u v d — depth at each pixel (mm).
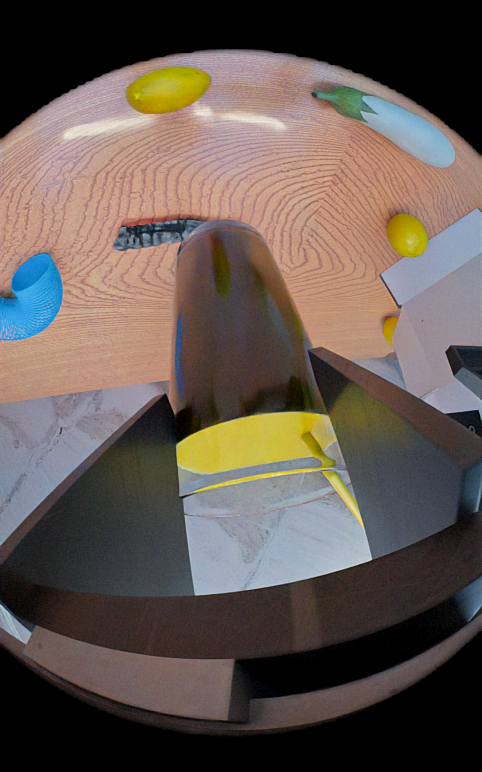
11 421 555
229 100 160
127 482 56
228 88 144
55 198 212
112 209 254
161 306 431
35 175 173
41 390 565
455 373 77
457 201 274
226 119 182
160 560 57
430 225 336
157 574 53
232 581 514
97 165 197
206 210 289
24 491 501
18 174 158
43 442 555
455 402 280
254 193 277
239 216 306
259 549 551
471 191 241
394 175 252
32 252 263
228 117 180
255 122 189
